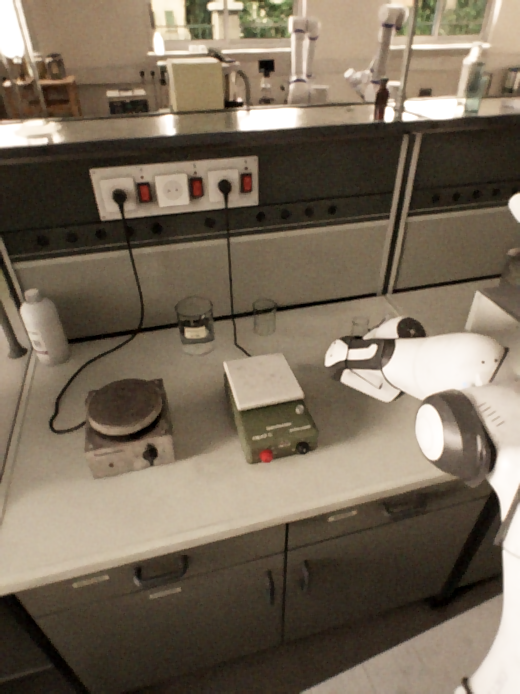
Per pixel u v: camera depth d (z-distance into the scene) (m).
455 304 1.555
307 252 1.427
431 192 1.415
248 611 1.193
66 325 1.352
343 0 4.486
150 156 1.136
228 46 4.495
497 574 1.556
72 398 1.187
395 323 0.908
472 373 0.588
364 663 0.805
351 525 1.065
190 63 1.335
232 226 1.305
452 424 0.513
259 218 1.312
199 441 1.063
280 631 1.333
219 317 1.486
